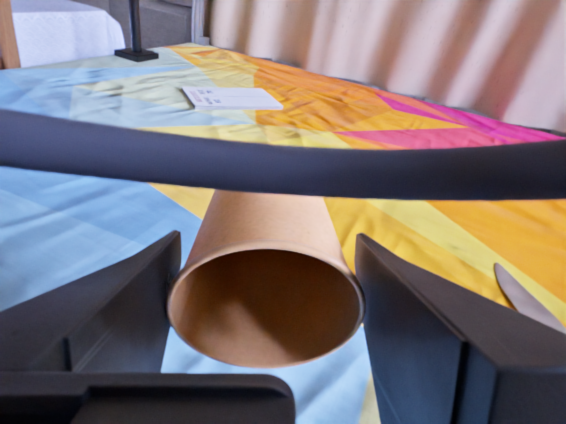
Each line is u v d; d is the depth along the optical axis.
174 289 0.109
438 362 0.075
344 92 0.740
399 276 0.095
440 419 0.074
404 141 0.556
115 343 0.083
